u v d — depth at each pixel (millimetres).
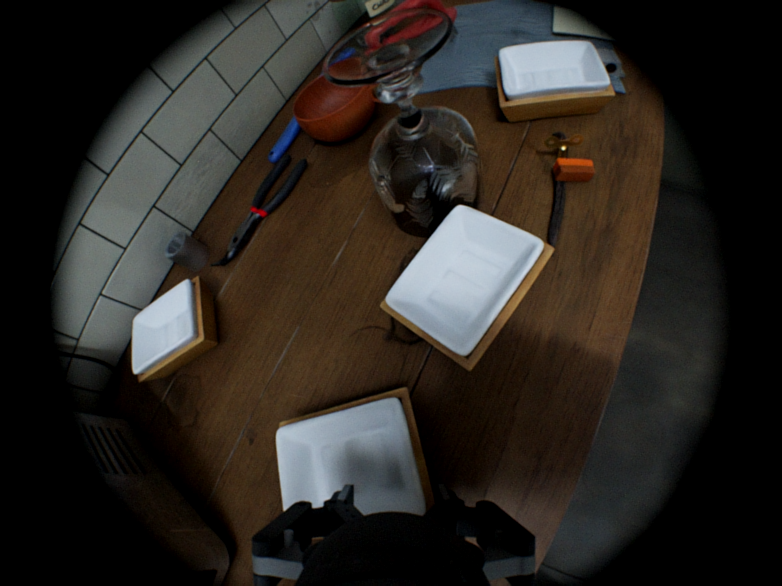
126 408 387
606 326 237
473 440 240
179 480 316
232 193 477
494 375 253
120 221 371
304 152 452
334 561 81
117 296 397
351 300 327
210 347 361
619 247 255
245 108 467
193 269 429
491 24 435
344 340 312
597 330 239
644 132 285
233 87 436
